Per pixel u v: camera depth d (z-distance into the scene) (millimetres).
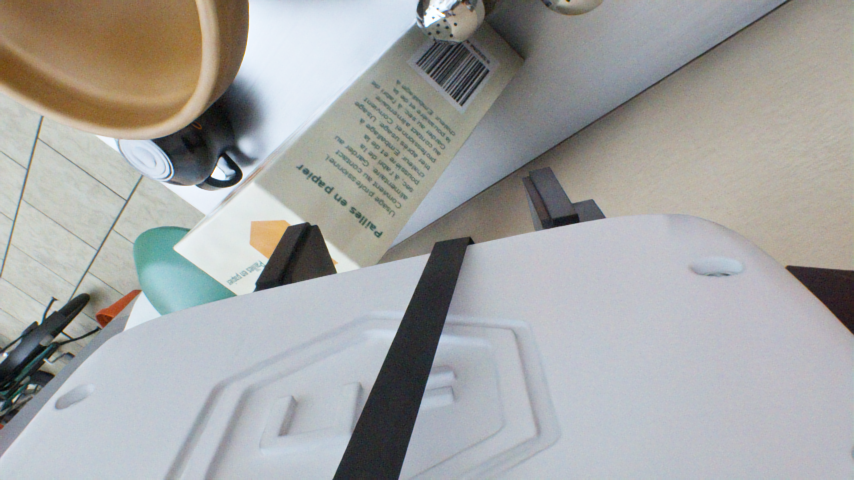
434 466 59
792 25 332
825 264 192
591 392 64
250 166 660
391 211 339
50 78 508
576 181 403
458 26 350
